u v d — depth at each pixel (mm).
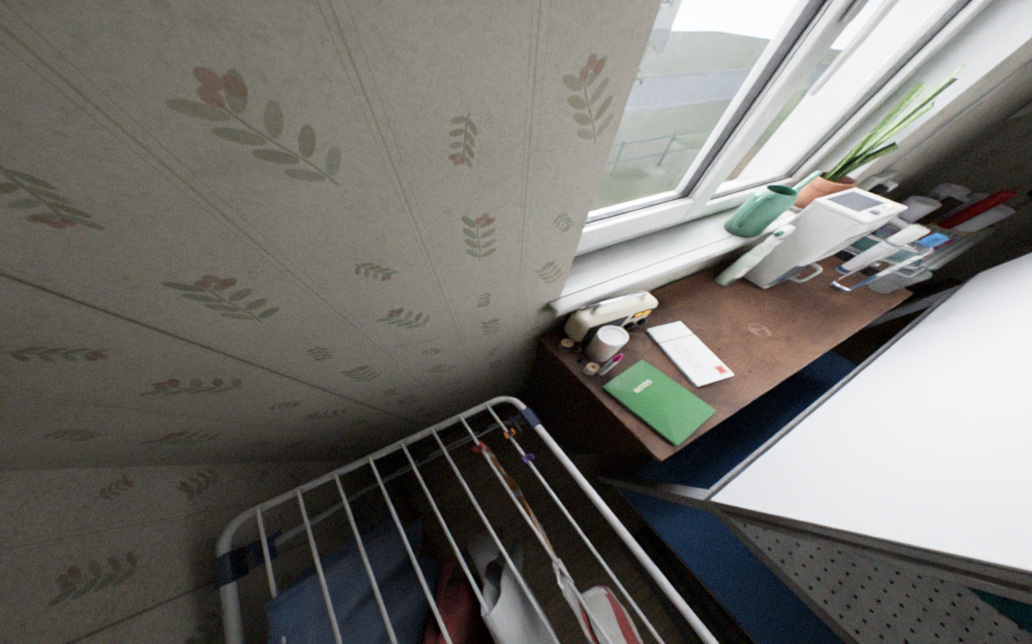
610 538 1118
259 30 138
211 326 269
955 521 257
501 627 361
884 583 454
